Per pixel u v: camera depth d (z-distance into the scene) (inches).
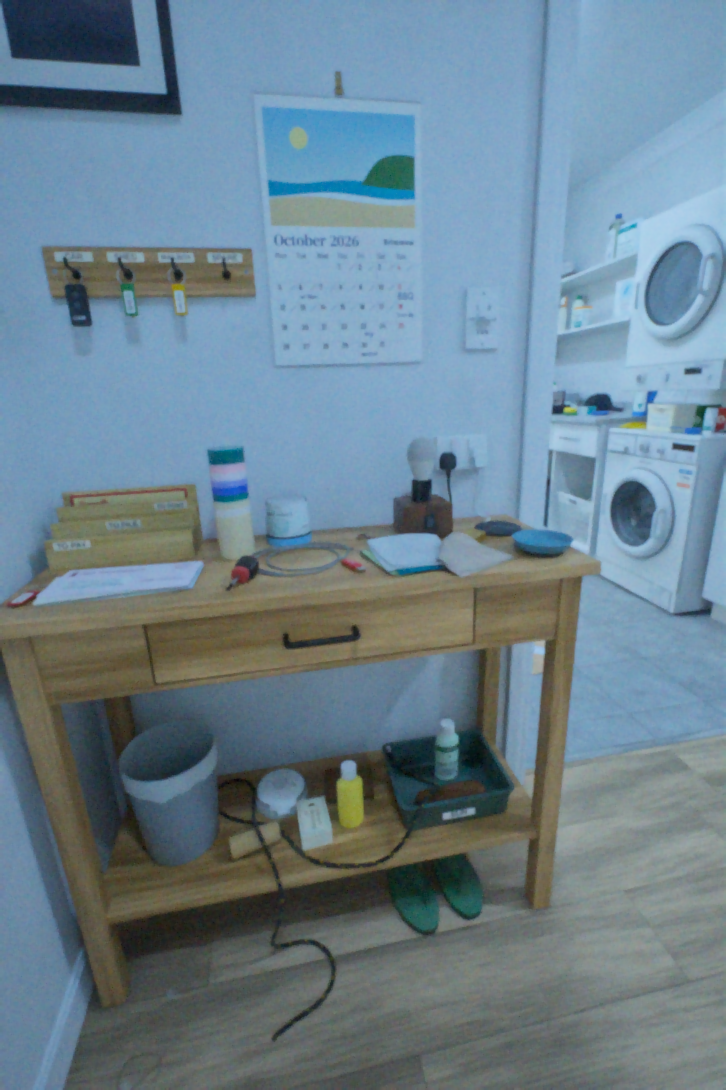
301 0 32.04
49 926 32.63
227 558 35.23
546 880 40.65
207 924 41.33
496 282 39.27
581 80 88.81
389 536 35.93
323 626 30.55
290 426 39.51
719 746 59.11
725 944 38.40
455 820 40.31
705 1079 31.03
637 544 97.92
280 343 37.44
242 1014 35.21
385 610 31.02
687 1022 33.82
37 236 33.01
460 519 43.59
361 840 39.21
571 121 36.61
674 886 42.95
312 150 34.31
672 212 86.58
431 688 49.19
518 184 37.53
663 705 66.98
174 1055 33.15
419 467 37.50
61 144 31.88
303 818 39.83
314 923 41.08
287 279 36.30
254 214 34.93
